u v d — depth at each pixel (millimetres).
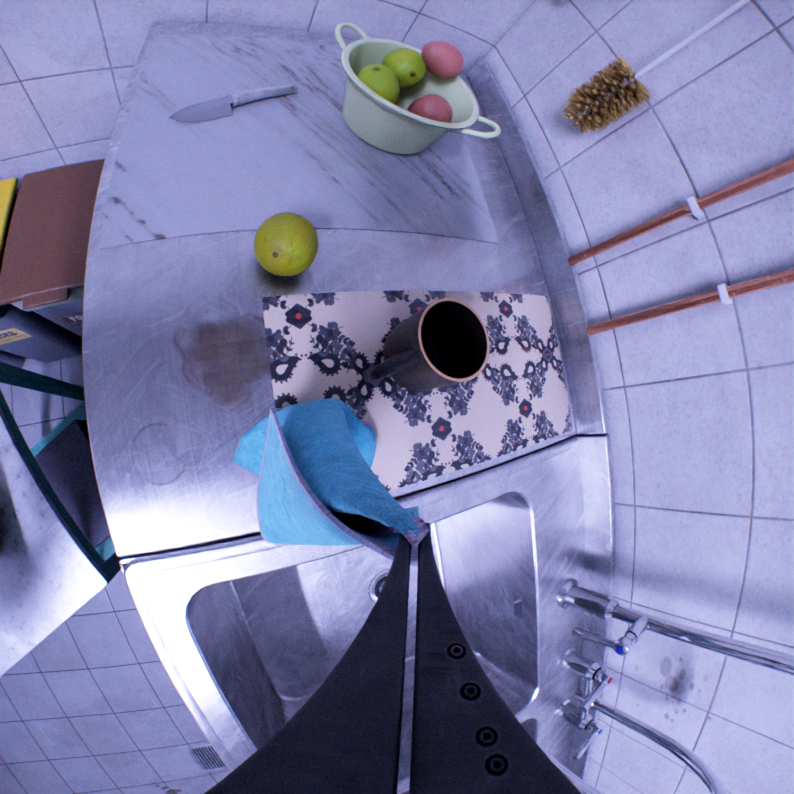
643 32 229
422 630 74
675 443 386
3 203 349
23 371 419
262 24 348
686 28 180
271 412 238
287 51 364
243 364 328
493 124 376
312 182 372
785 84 126
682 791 255
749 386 277
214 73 312
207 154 313
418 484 401
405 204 429
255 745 273
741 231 244
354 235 393
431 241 443
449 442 421
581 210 456
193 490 294
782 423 239
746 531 280
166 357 292
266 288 343
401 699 56
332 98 394
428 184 451
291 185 360
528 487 480
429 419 411
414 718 52
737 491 297
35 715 526
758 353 260
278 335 342
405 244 424
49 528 326
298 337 352
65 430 660
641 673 410
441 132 374
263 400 334
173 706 830
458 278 456
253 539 314
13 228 369
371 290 397
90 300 254
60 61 234
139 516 265
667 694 348
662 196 326
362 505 129
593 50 308
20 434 339
